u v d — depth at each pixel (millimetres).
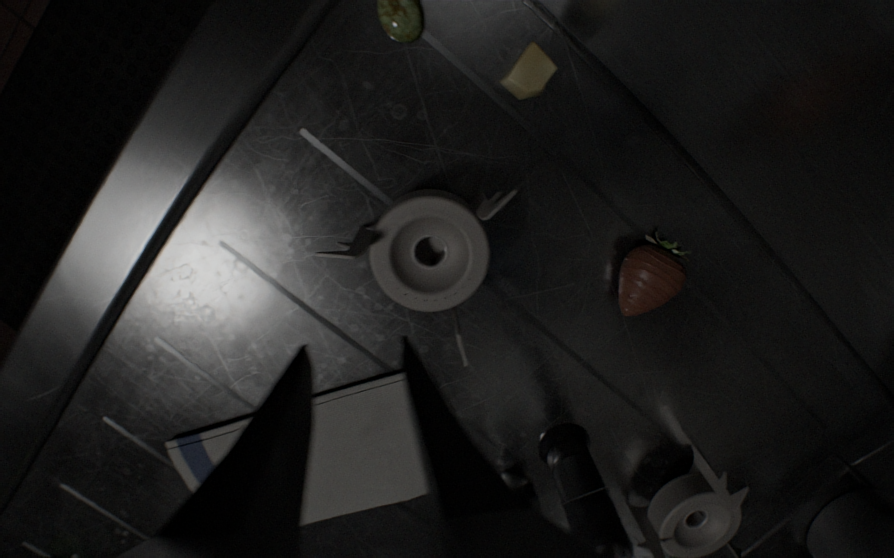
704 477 352
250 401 353
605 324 341
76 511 385
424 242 299
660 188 313
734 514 343
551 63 268
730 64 174
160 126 276
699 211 318
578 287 332
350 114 295
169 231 310
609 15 219
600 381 355
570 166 307
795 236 265
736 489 391
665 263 298
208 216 312
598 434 369
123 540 395
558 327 341
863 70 122
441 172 307
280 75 287
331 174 306
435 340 341
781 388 362
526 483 359
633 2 191
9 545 397
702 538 355
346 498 365
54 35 1032
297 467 119
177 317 332
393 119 297
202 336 337
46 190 1141
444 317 336
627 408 363
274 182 306
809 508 380
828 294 297
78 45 1041
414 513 387
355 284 328
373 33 281
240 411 356
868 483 376
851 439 381
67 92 1072
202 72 268
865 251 208
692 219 320
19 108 1078
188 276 323
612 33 234
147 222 294
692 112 241
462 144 302
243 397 352
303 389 125
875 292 234
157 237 299
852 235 206
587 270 329
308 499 364
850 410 372
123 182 286
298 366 126
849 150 157
